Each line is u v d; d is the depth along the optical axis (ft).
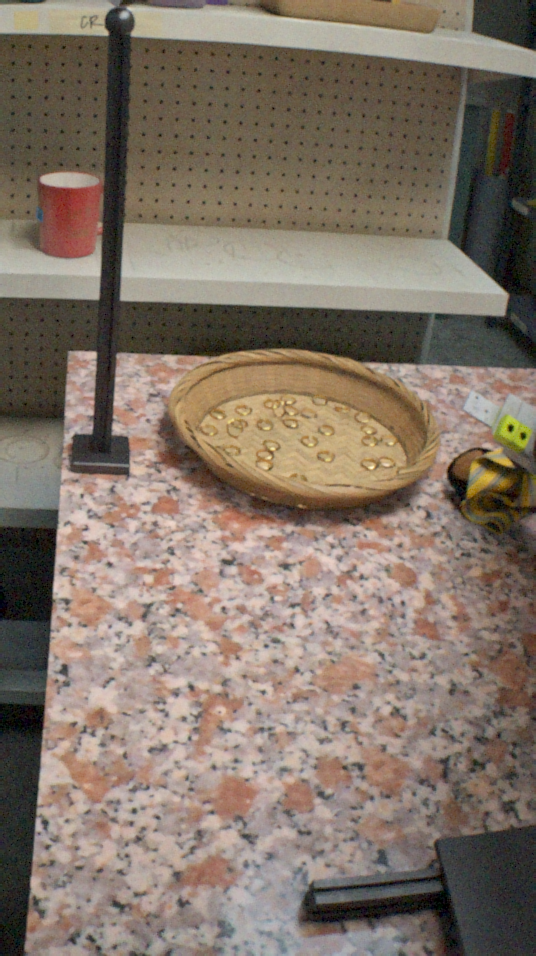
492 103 11.394
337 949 1.378
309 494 2.624
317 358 3.437
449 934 1.358
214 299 3.932
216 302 3.936
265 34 3.467
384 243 4.433
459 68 4.172
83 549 2.615
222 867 1.598
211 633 2.267
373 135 4.361
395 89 4.255
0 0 3.906
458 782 1.720
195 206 4.592
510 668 2.033
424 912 1.420
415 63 4.190
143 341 4.906
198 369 3.375
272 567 2.510
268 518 2.734
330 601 2.356
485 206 11.141
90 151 4.523
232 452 3.086
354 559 2.522
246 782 1.803
